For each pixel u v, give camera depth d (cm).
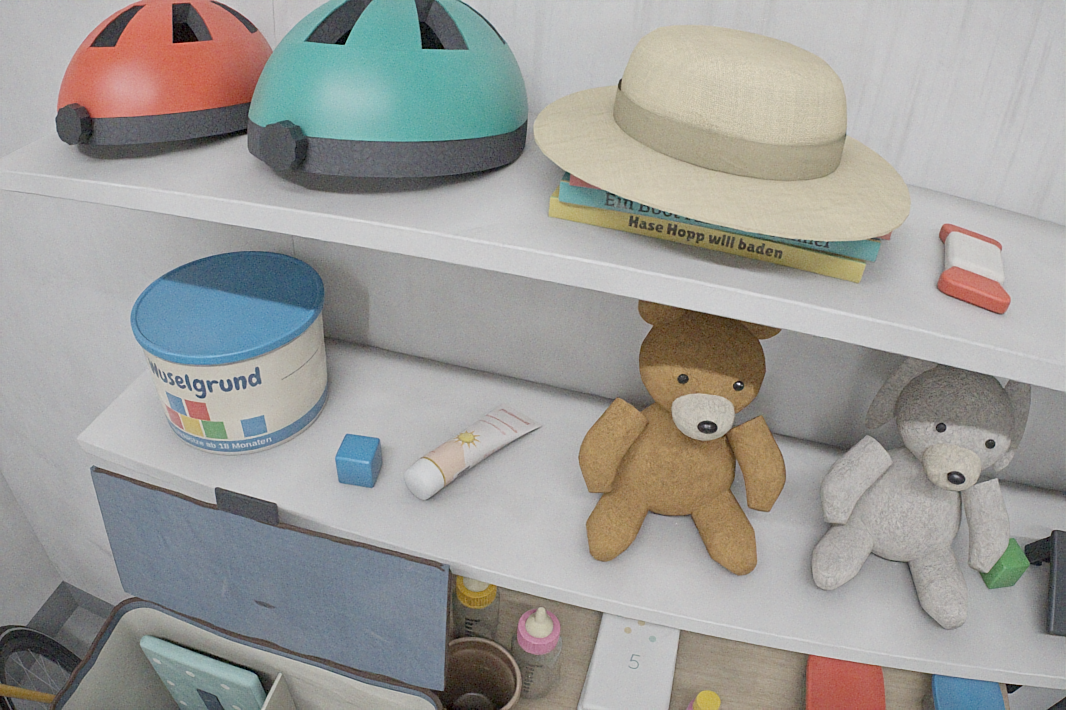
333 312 83.5
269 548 57.2
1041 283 43.9
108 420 70.1
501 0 58.4
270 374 64.2
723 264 41.3
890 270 42.8
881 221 37.8
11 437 127.4
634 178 38.9
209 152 51.7
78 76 46.5
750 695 86.7
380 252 76.9
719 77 37.7
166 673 67.7
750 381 54.0
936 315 38.6
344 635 60.2
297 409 69.2
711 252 42.4
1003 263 45.8
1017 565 56.8
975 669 52.0
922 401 52.2
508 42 60.4
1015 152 53.0
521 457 71.0
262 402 65.3
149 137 48.3
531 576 59.2
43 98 76.6
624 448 59.5
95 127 46.9
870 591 58.9
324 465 68.0
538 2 57.7
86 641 162.0
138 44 46.8
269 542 56.8
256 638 63.1
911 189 56.2
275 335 63.2
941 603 53.6
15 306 101.8
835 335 38.8
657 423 61.2
